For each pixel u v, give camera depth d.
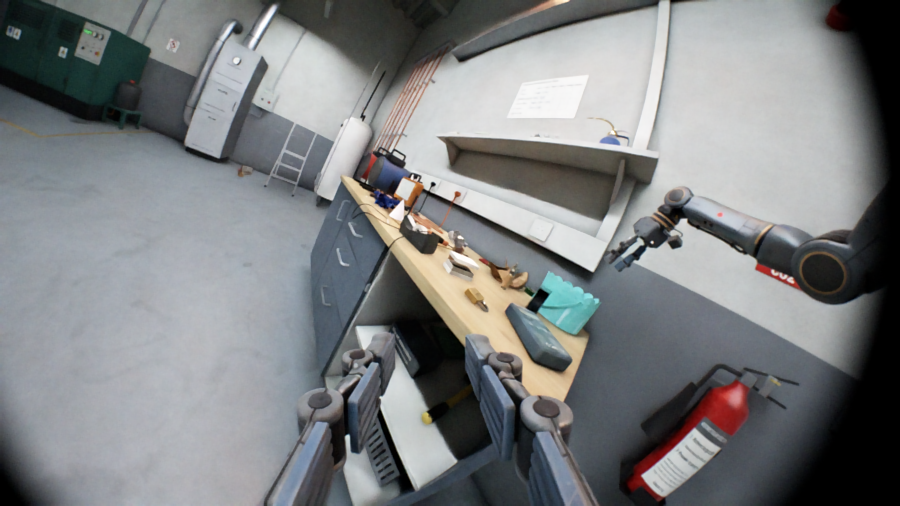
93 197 0.645
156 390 0.330
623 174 0.511
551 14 0.878
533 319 0.334
